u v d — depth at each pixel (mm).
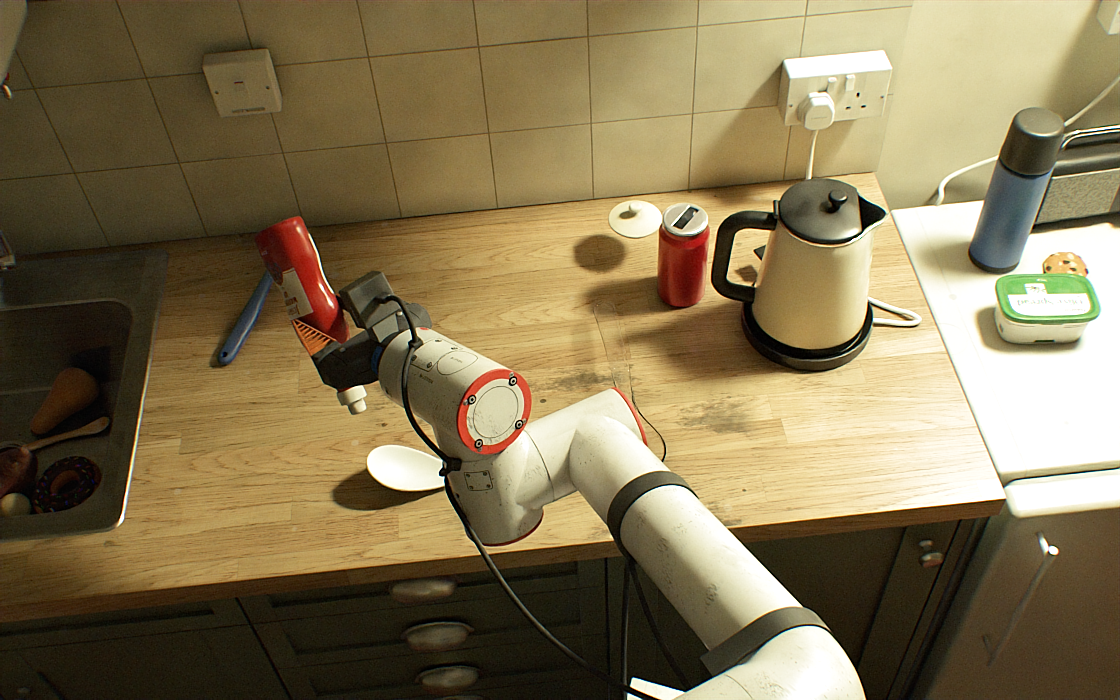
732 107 1706
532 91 1649
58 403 1763
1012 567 1602
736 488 1465
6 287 1747
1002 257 1733
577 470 1075
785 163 1799
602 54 1612
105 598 1412
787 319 1540
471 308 1682
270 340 1659
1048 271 1751
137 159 1673
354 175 1734
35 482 1725
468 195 1786
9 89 1455
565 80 1640
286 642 1626
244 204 1757
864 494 1451
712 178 1808
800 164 1804
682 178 1802
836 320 1529
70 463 1700
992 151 1834
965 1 1615
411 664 1717
